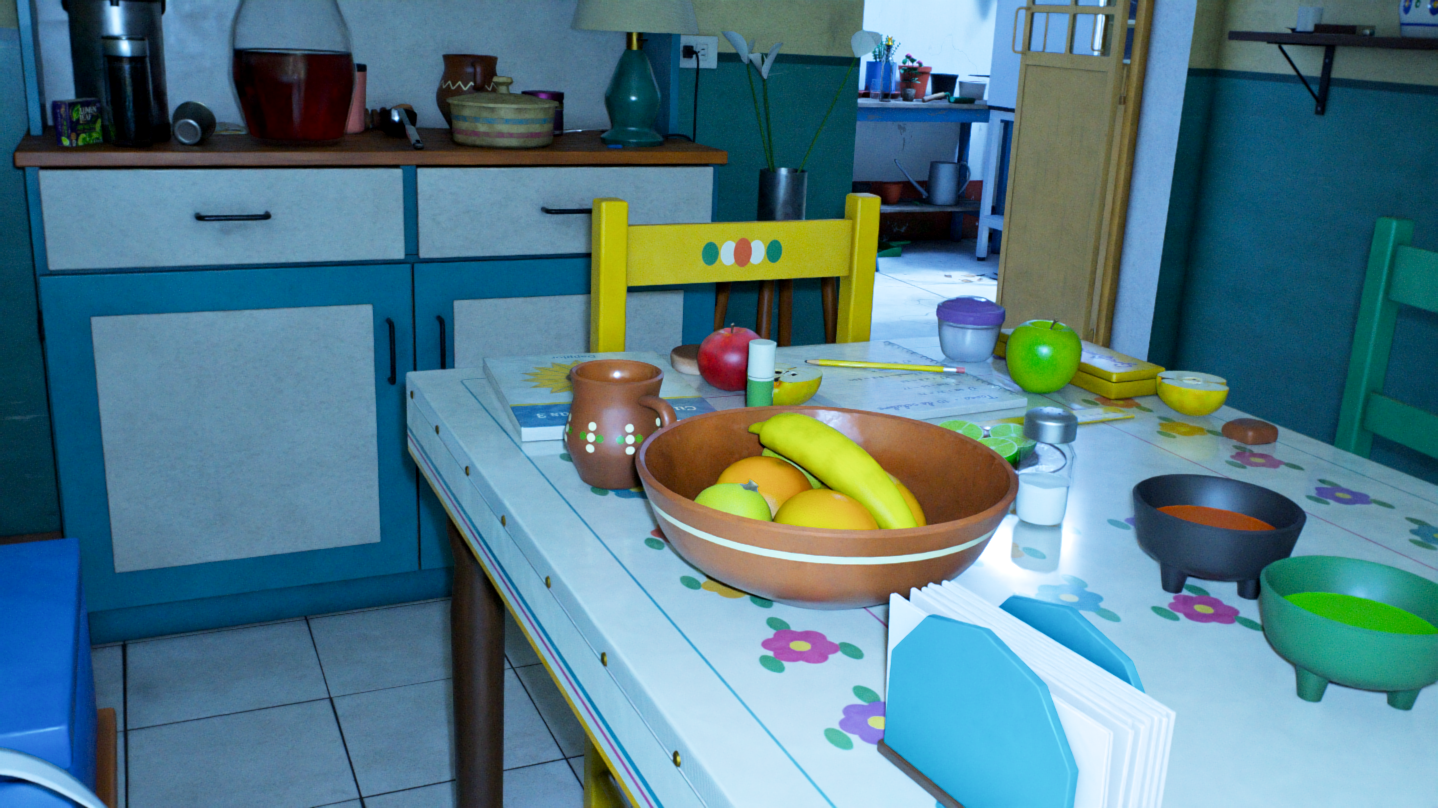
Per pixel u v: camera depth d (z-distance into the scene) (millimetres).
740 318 3169
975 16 6914
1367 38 2835
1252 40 3124
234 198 2197
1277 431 1273
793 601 826
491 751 1456
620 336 1509
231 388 2278
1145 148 3677
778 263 1583
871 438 1008
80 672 1090
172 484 2283
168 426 2253
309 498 2389
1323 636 744
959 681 637
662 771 744
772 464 913
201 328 2231
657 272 1519
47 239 2100
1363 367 1670
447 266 2377
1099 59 3722
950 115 6486
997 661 610
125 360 2196
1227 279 3570
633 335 2561
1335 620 794
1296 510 915
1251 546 872
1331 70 3211
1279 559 887
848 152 3163
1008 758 611
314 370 2328
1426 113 2986
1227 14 3498
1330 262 3258
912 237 7135
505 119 2380
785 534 779
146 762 2008
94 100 2179
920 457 986
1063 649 638
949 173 6702
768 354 1176
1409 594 809
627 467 1054
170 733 2090
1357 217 3176
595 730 857
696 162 2522
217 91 2542
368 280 2326
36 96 2247
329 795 1947
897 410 1292
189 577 2343
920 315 5317
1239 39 3160
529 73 2778
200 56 2513
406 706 2202
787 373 1302
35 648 1019
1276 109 3374
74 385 2177
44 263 2125
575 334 2511
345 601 2527
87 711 1136
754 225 1555
